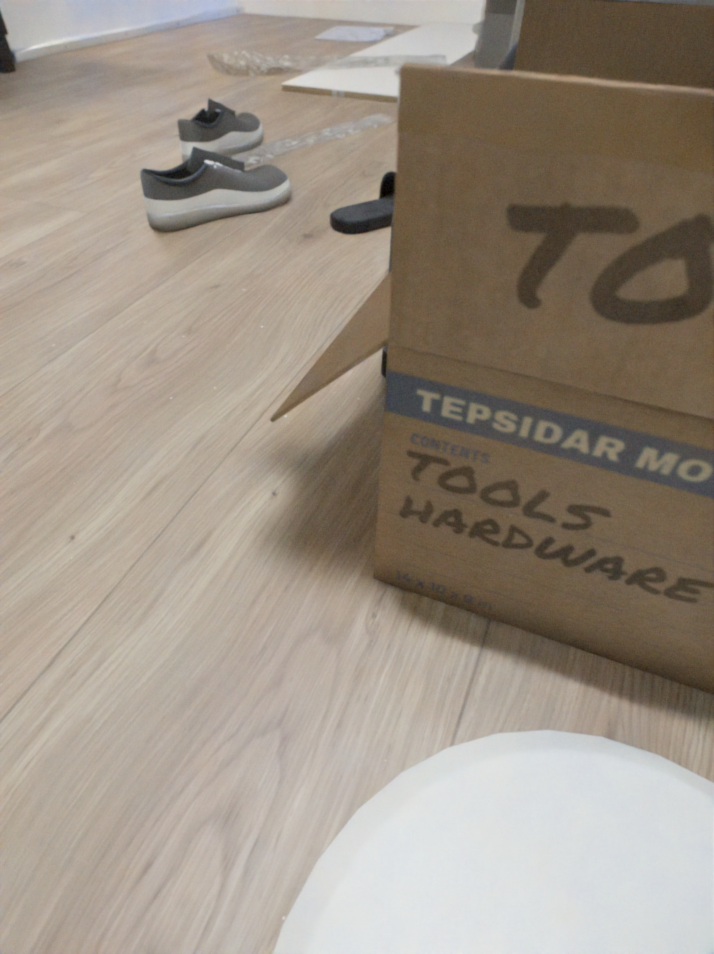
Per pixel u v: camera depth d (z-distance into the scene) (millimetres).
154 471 574
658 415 277
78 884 331
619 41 377
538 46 396
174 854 342
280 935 308
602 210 217
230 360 714
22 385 675
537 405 301
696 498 301
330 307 809
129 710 403
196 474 572
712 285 220
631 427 287
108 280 865
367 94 1677
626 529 336
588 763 355
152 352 726
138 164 1256
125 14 2484
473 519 383
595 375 268
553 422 304
